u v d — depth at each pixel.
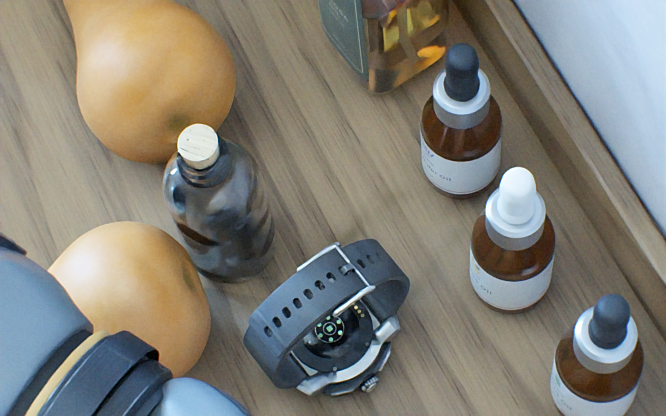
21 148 0.719
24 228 0.703
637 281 0.658
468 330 0.670
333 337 0.657
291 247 0.690
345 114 0.714
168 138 0.674
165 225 0.699
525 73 0.673
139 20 0.665
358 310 0.663
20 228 0.703
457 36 0.725
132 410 0.485
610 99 0.624
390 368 0.666
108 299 0.615
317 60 0.725
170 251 0.636
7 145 0.720
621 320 0.561
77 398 0.479
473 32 0.721
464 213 0.691
